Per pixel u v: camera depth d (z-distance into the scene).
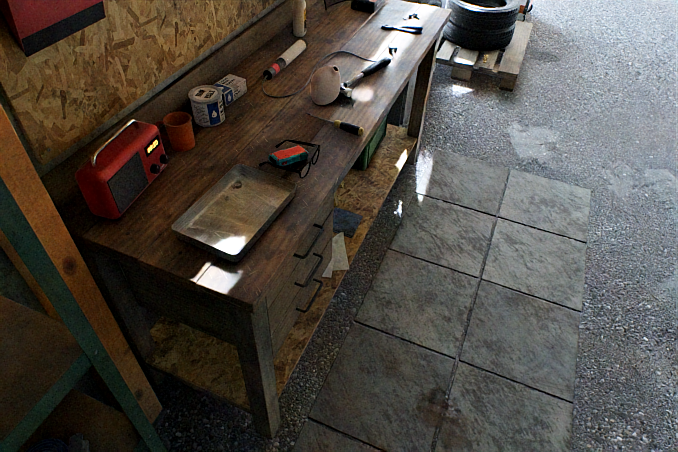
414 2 2.575
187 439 1.745
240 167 1.378
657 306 2.241
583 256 2.435
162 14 1.413
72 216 1.257
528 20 4.550
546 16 4.627
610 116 3.397
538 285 2.293
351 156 1.481
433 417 1.824
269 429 1.681
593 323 2.162
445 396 1.893
